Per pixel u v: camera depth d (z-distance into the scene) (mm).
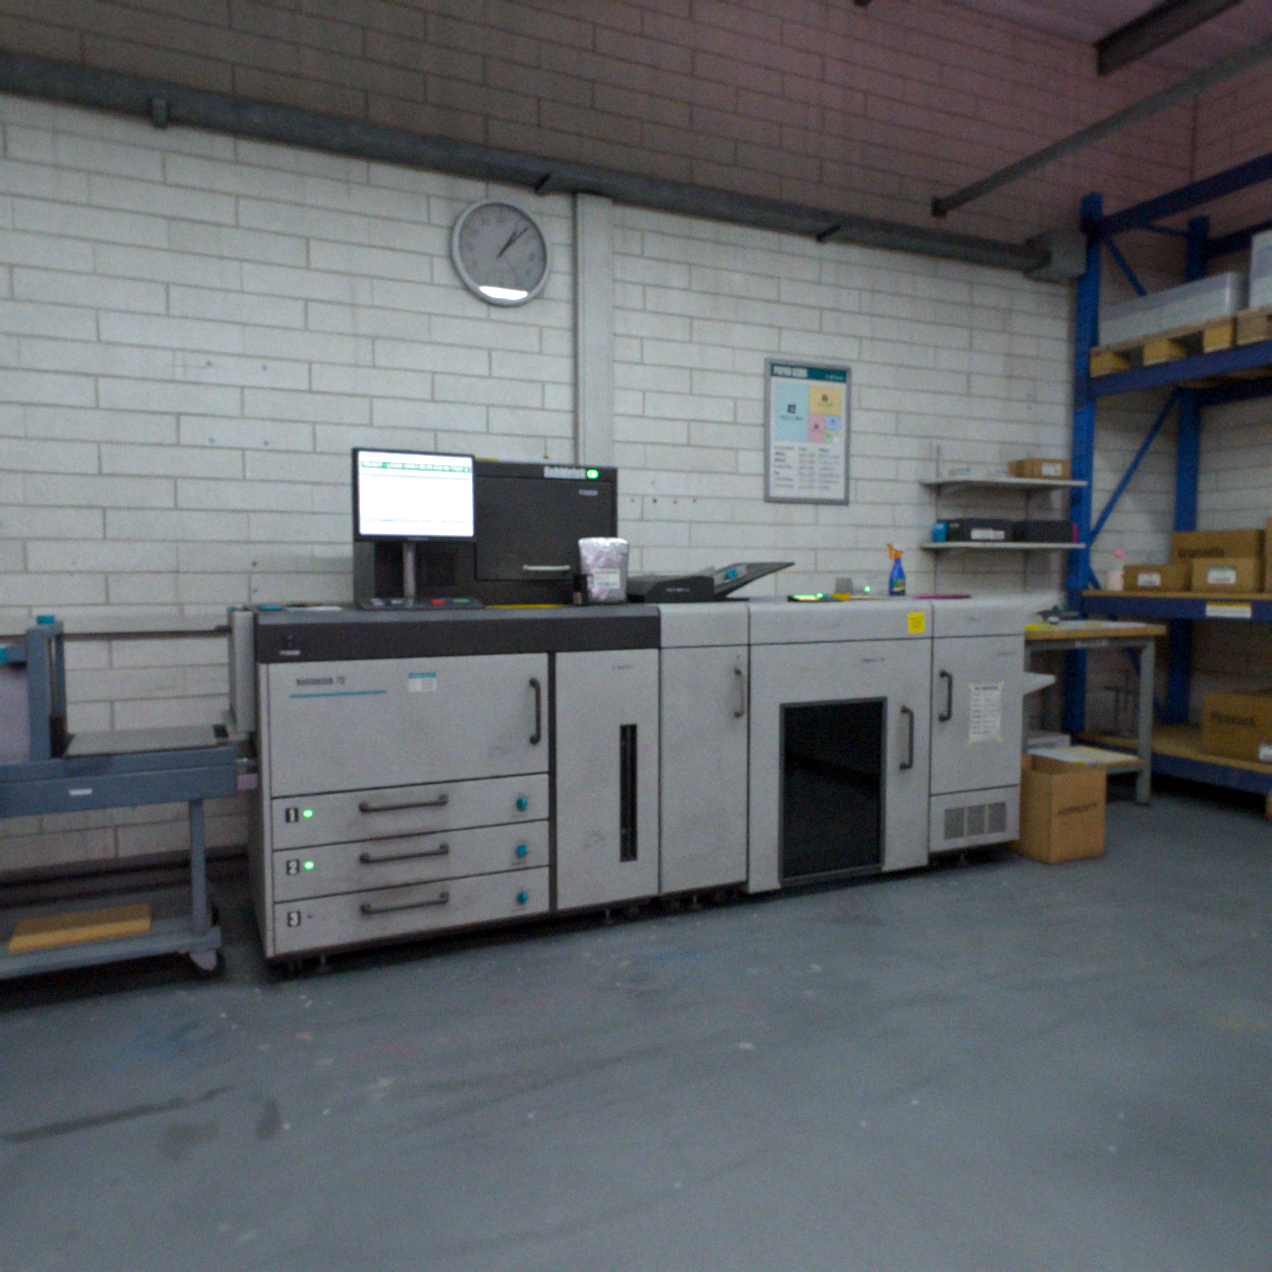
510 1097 2072
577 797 2943
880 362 4665
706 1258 1592
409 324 3729
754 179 4317
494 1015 2450
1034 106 4962
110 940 2619
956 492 4908
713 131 4218
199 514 3464
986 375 4943
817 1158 1859
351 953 2850
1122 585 4988
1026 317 5030
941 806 3549
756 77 4290
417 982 2648
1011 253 4738
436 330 3773
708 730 3121
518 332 3909
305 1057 2245
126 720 3408
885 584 4757
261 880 2703
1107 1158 1866
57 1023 2425
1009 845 3876
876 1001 2530
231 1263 1587
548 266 3896
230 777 2647
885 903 3271
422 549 3011
